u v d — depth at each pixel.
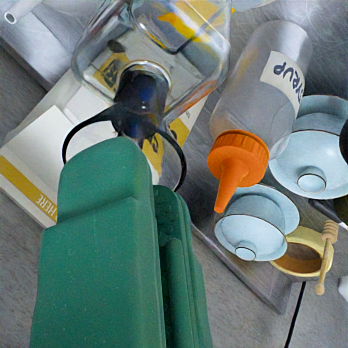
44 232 0.120
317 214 0.598
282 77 0.360
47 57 0.518
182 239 0.139
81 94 0.360
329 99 0.436
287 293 0.723
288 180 0.477
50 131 0.344
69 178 0.133
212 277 0.649
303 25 0.417
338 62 0.431
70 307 0.102
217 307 0.640
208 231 0.631
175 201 0.148
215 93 0.513
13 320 0.435
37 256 0.472
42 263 0.114
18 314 0.441
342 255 0.642
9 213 0.463
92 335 0.095
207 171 0.615
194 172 0.626
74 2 0.451
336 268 0.669
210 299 0.634
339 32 0.409
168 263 0.133
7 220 0.459
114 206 0.114
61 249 0.113
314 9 0.402
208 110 0.535
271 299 0.690
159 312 0.103
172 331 0.123
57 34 0.533
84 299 0.101
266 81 0.352
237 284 0.683
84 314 0.099
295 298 0.781
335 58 0.429
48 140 0.346
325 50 0.427
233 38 0.453
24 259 0.461
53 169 0.355
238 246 0.549
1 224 0.454
